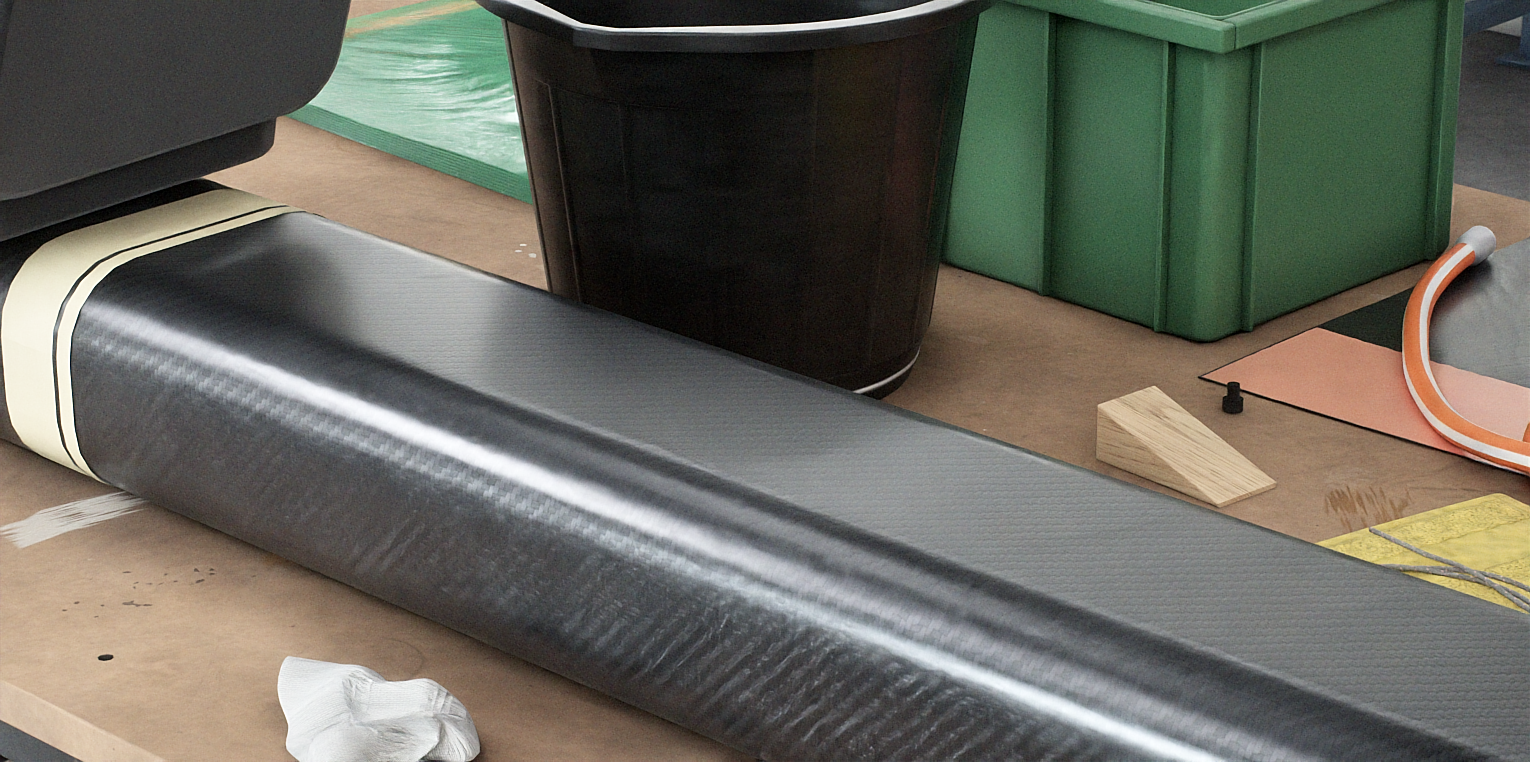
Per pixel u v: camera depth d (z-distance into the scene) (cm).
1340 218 249.1
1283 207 244.2
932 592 171.9
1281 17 236.4
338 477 197.5
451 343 200.5
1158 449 220.7
